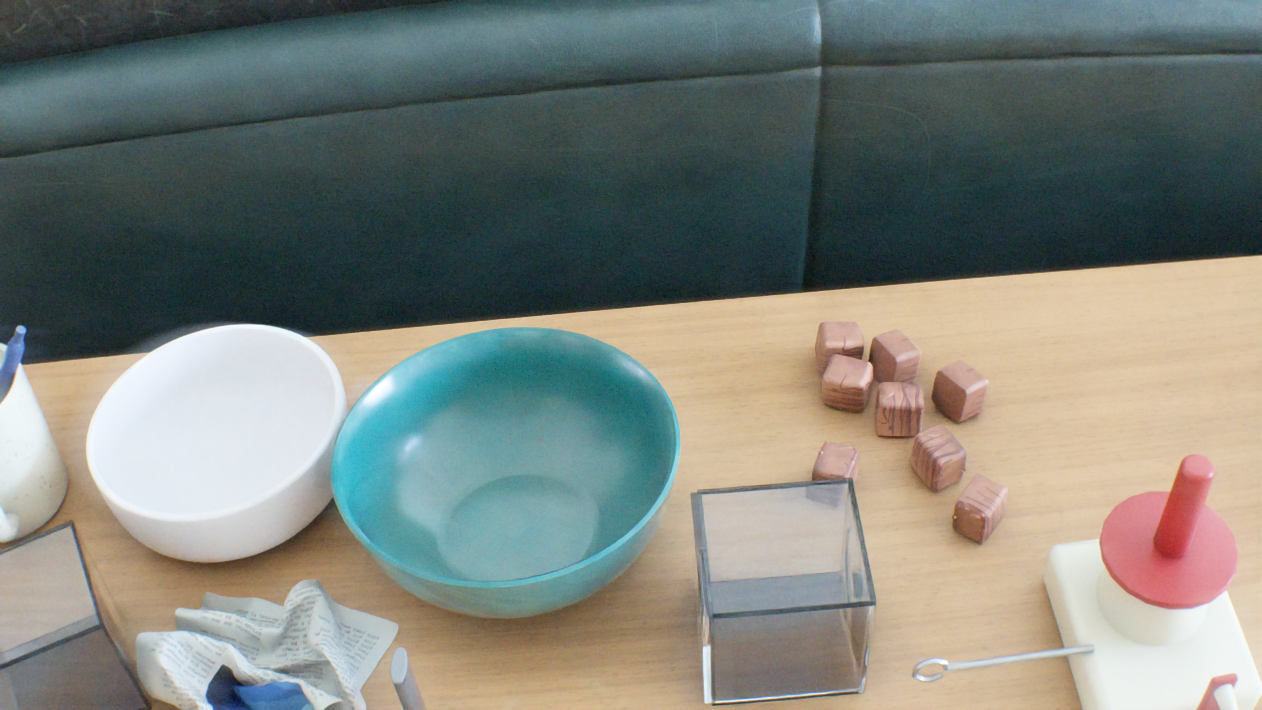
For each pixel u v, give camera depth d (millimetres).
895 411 773
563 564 726
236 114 819
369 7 862
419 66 809
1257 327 833
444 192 889
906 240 961
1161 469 754
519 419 782
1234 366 809
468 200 897
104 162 840
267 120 828
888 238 957
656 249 951
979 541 723
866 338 851
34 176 843
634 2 815
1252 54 828
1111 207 945
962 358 832
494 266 955
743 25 808
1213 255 999
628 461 752
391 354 869
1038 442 777
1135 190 930
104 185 856
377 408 741
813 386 823
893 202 926
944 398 791
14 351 723
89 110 810
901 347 803
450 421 776
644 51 811
